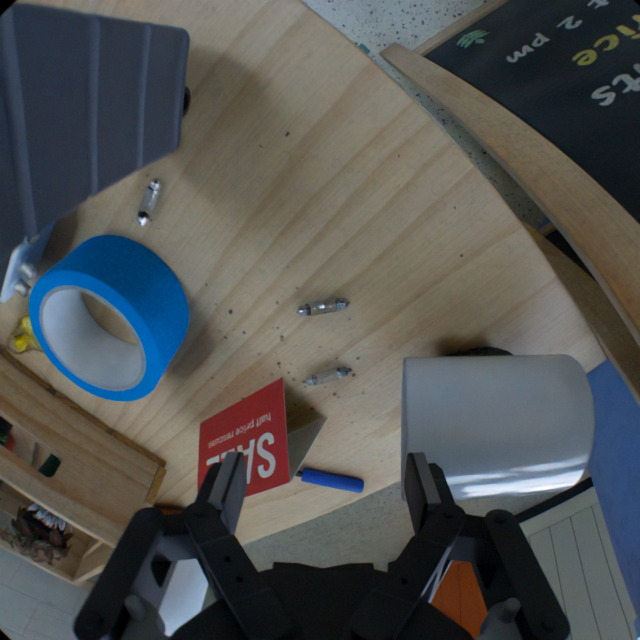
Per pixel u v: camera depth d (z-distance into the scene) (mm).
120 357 270
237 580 97
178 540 123
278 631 77
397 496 1430
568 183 219
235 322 264
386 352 267
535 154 250
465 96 352
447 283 233
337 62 168
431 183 200
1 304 278
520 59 331
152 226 228
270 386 291
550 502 1391
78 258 204
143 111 125
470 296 236
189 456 364
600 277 181
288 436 322
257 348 275
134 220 226
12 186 73
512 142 273
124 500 315
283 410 270
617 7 262
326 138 191
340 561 1867
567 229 206
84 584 1661
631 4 250
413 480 157
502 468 176
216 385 301
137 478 339
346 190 207
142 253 229
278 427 266
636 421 398
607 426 459
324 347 269
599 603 918
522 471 175
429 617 87
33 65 66
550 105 270
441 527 122
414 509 151
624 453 406
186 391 309
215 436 307
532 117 279
